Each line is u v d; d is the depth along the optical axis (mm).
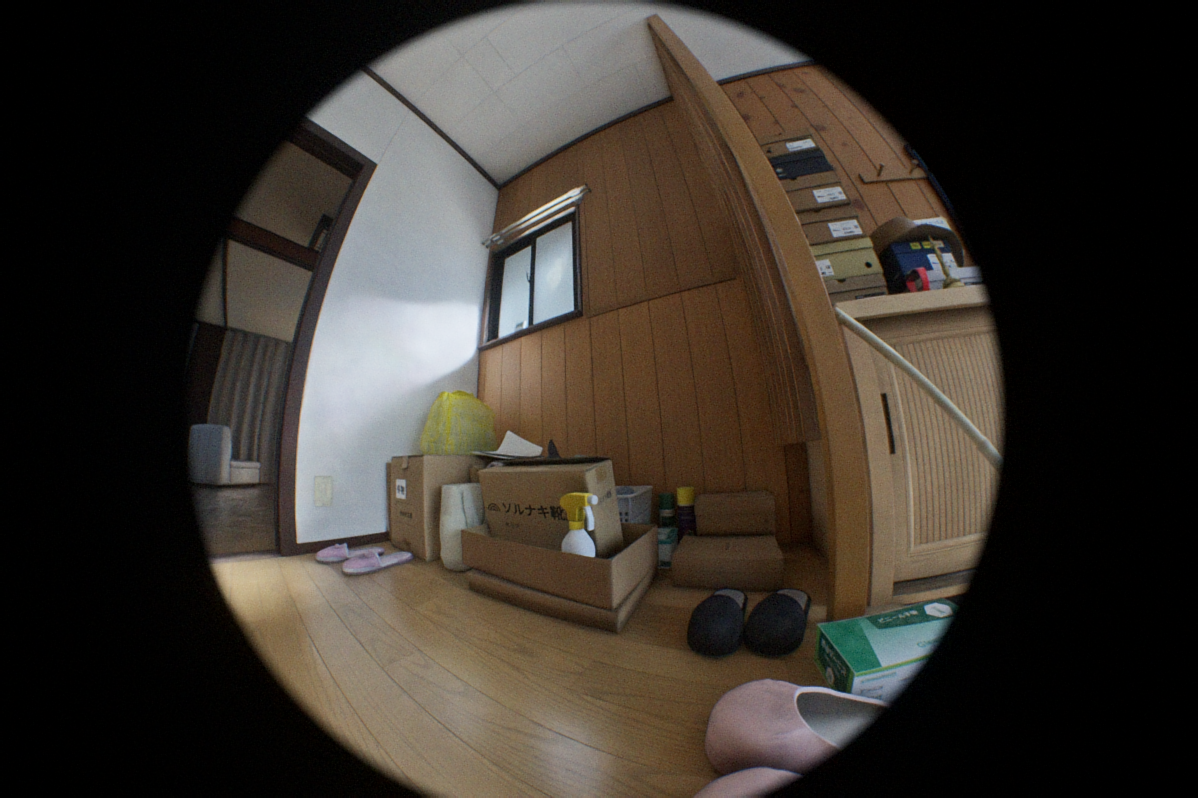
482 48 903
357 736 171
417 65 899
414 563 797
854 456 369
